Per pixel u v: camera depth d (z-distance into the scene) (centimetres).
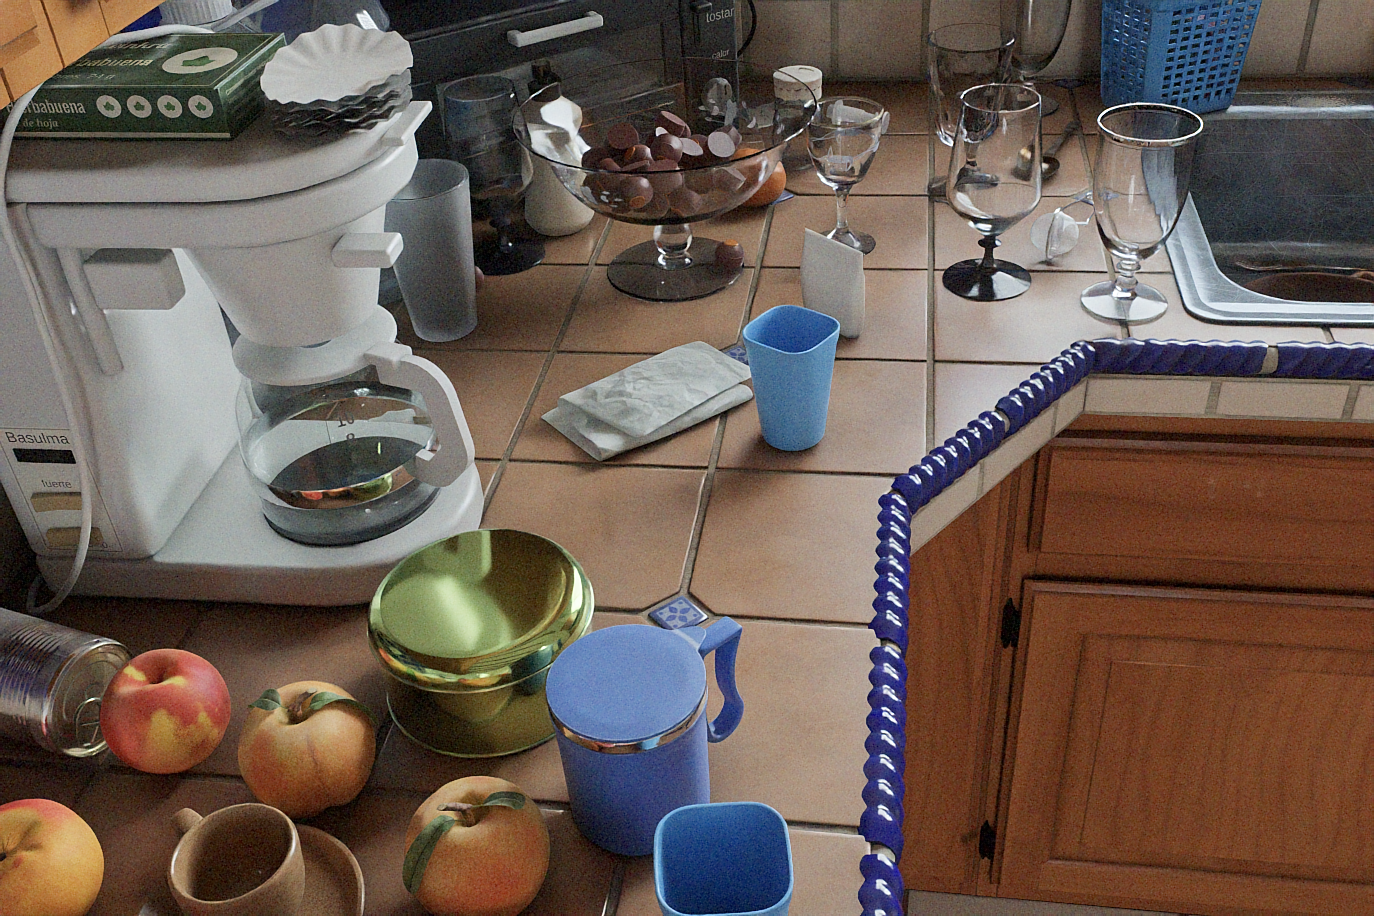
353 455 87.8
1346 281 137.7
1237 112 152.8
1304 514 122.4
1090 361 113.3
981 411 107.2
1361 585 128.6
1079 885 157.8
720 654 76.5
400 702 80.2
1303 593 129.0
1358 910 153.0
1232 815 147.0
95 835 77.4
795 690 83.3
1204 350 112.6
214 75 75.6
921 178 144.2
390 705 82.8
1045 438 113.7
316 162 74.4
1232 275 155.5
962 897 167.4
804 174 147.1
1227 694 136.7
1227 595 130.0
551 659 78.1
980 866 161.8
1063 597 132.4
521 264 132.8
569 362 117.5
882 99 163.9
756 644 86.9
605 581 92.9
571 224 137.0
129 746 77.0
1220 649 134.0
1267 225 157.2
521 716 79.1
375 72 78.2
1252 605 129.5
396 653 77.8
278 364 86.7
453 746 80.0
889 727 80.2
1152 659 135.8
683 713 68.6
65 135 77.7
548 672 78.6
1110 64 152.4
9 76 49.1
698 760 71.8
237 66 76.6
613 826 72.0
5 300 79.7
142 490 89.4
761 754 79.2
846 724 80.7
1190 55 150.7
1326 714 136.3
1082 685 139.8
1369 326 113.9
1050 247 125.1
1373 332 113.0
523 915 71.1
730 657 75.9
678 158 120.2
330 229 79.3
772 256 131.6
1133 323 116.7
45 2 51.0
